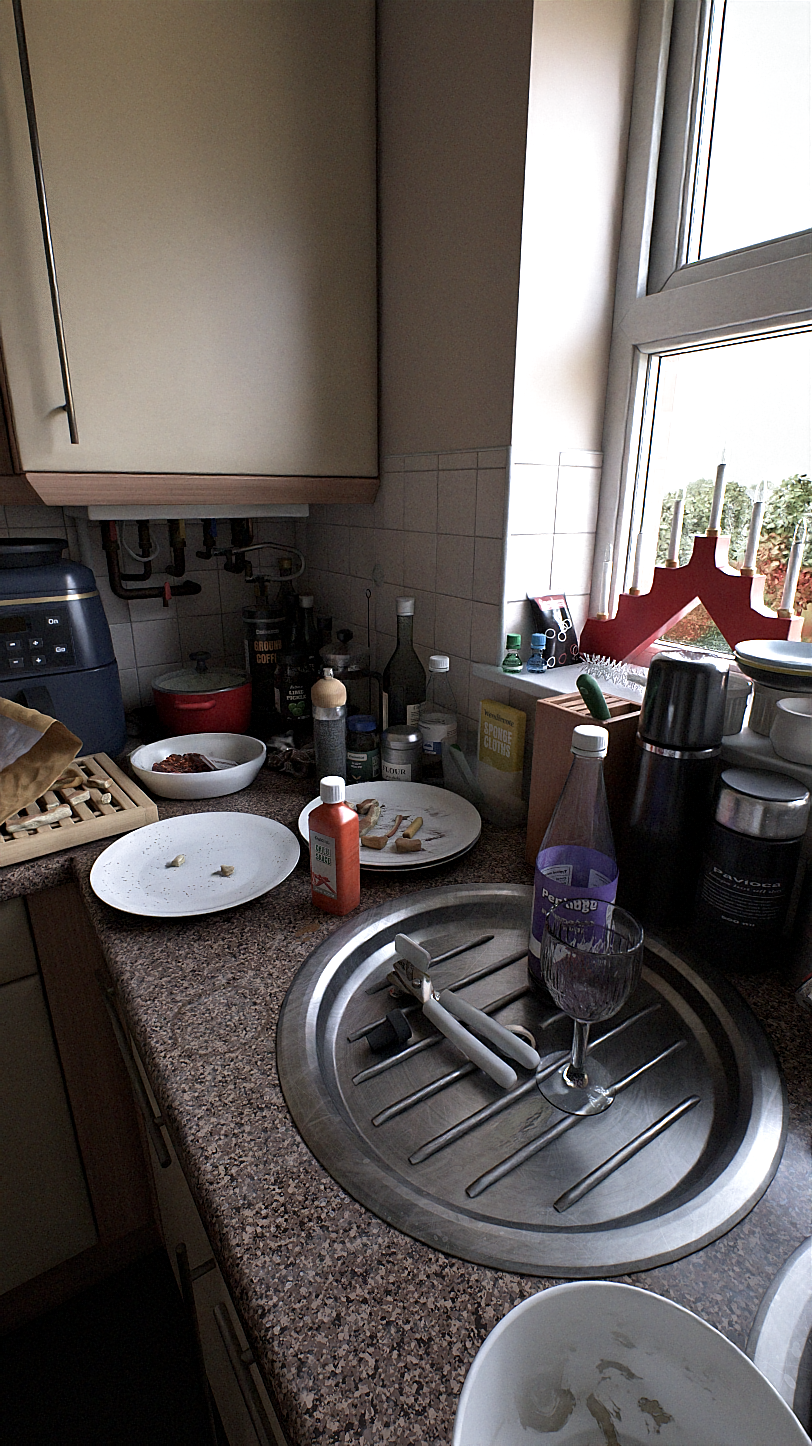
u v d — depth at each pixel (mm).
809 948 641
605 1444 331
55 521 1295
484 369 976
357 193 1064
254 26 923
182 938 732
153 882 823
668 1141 536
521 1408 333
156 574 1428
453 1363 372
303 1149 496
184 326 980
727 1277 414
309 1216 450
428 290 1046
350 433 1171
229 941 728
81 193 869
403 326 1114
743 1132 509
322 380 1117
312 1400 356
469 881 844
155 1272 1231
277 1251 428
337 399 1141
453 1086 587
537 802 849
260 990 656
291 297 1053
